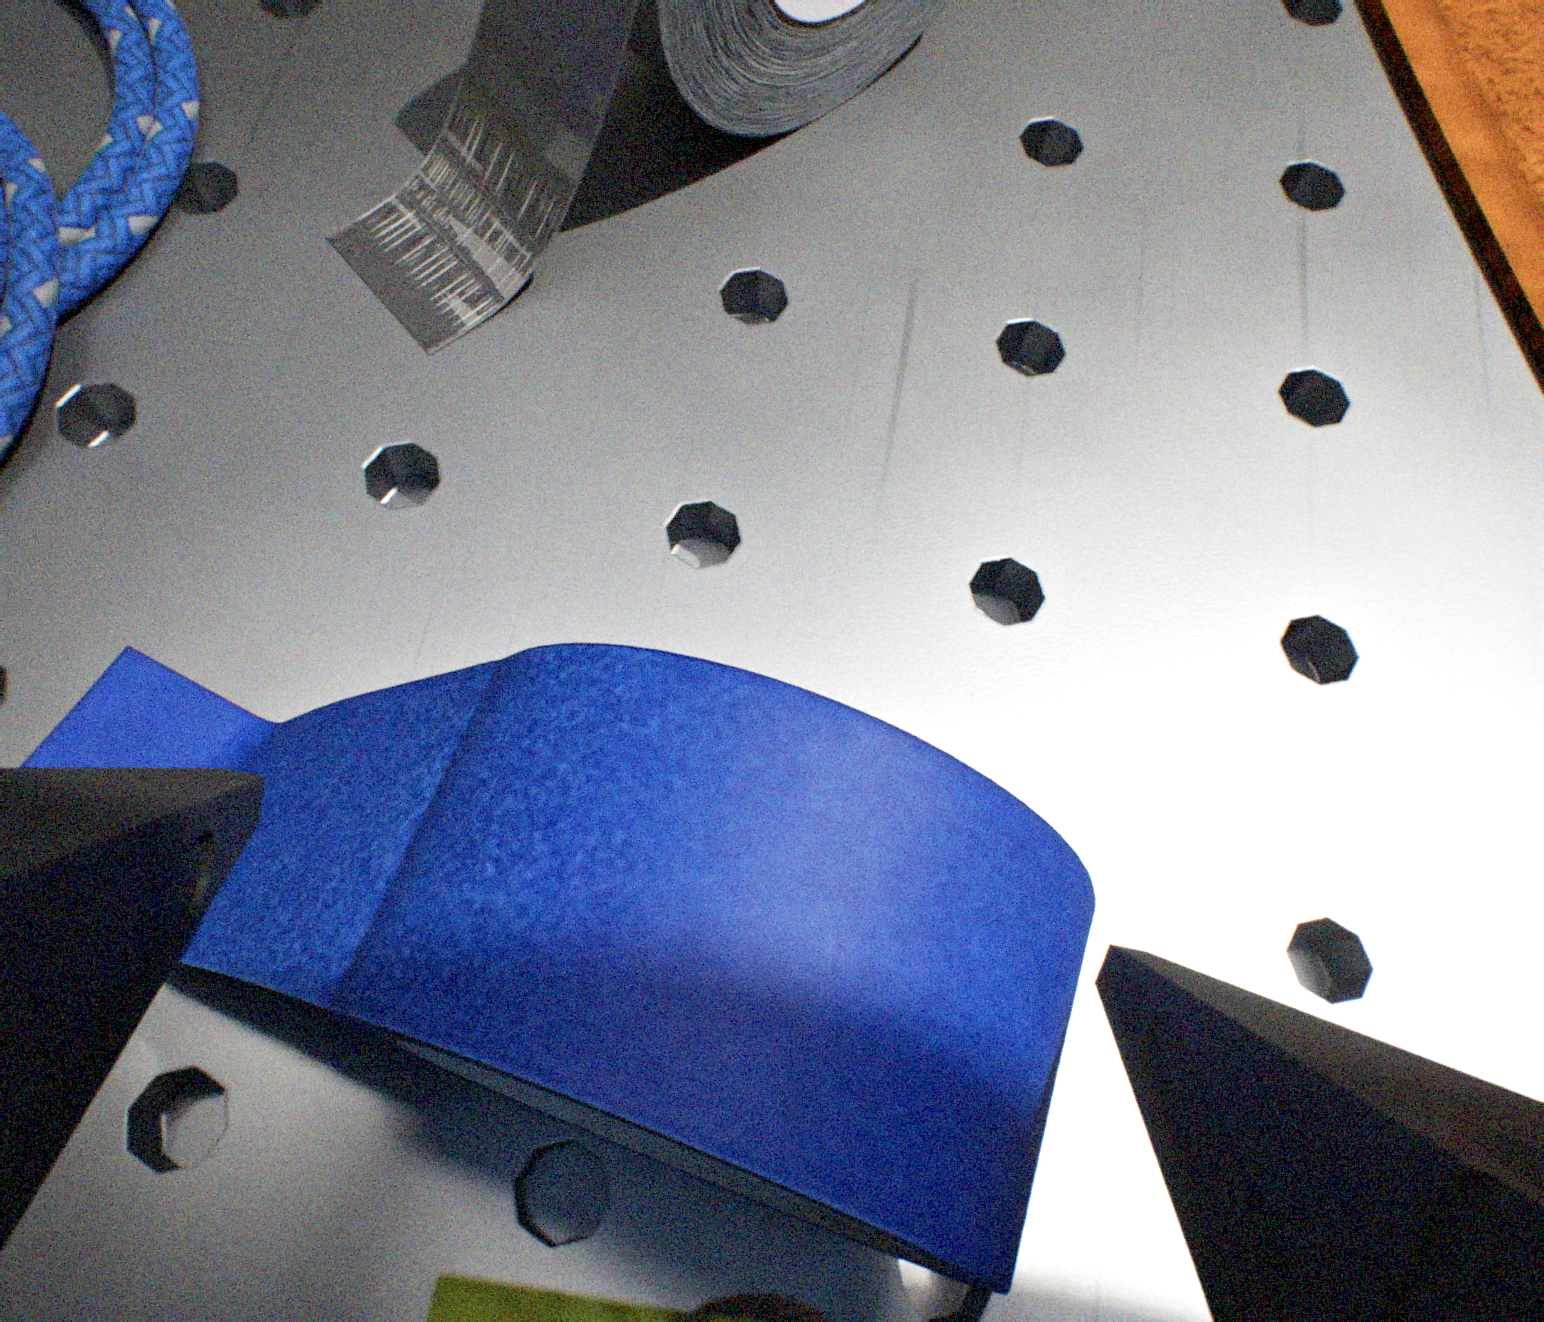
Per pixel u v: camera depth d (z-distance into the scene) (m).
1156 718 0.190
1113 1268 0.158
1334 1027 0.104
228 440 0.200
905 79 0.243
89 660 0.183
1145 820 0.183
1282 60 0.251
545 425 0.205
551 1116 0.155
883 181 0.232
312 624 0.188
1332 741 0.190
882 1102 0.097
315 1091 0.160
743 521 0.200
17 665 0.182
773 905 0.099
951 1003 0.102
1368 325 0.224
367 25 0.240
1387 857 0.183
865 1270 0.156
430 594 0.191
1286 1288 0.087
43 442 0.198
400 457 0.205
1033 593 0.202
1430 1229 0.075
